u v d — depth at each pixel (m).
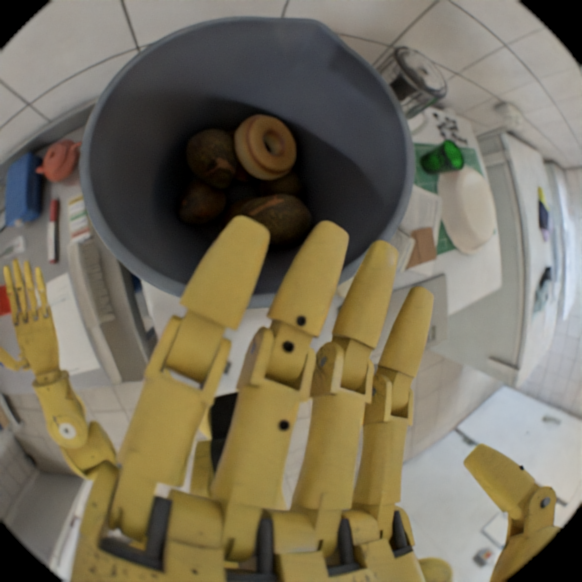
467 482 1.201
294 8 0.204
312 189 0.383
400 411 0.064
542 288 0.723
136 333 0.407
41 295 0.235
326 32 0.160
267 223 0.299
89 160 0.133
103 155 0.151
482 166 0.567
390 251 0.070
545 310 0.796
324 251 0.060
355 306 0.065
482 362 1.054
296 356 0.055
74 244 0.306
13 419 0.824
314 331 0.056
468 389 1.877
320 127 0.298
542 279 0.717
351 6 0.194
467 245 0.532
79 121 0.299
